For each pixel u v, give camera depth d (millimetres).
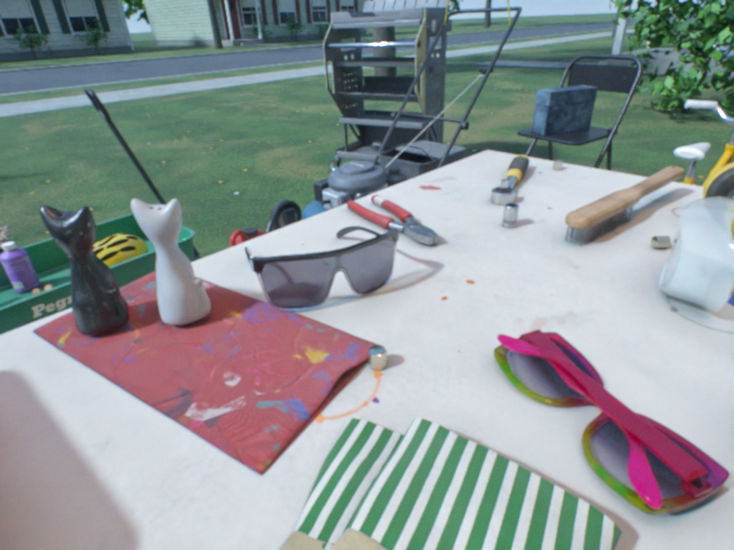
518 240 544
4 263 1419
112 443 298
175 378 348
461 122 2331
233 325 406
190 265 408
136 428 309
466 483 237
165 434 303
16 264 1428
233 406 320
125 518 252
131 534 244
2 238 2101
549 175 756
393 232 444
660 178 607
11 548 240
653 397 316
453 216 616
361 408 317
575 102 2179
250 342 384
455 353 365
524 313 411
